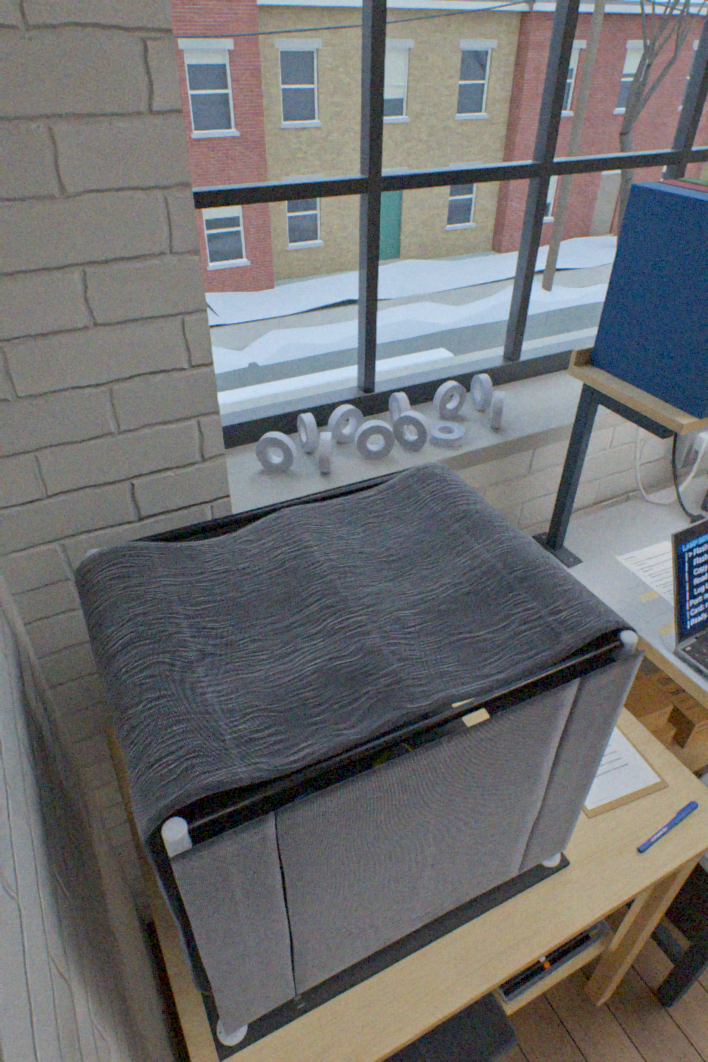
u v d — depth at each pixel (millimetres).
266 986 766
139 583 771
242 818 1055
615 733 1198
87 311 825
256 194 1050
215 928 634
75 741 1213
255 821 562
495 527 862
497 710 1100
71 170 738
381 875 737
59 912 626
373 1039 835
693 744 1867
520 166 1238
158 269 837
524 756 733
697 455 1562
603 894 978
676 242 1009
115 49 698
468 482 1322
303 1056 821
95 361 862
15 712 720
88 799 1204
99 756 1263
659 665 1209
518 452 1339
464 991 878
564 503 1354
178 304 872
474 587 793
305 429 1222
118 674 673
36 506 933
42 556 980
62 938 603
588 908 962
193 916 603
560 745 760
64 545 986
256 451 1189
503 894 965
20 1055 385
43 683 1059
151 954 1553
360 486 963
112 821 1386
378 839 685
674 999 1491
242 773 583
